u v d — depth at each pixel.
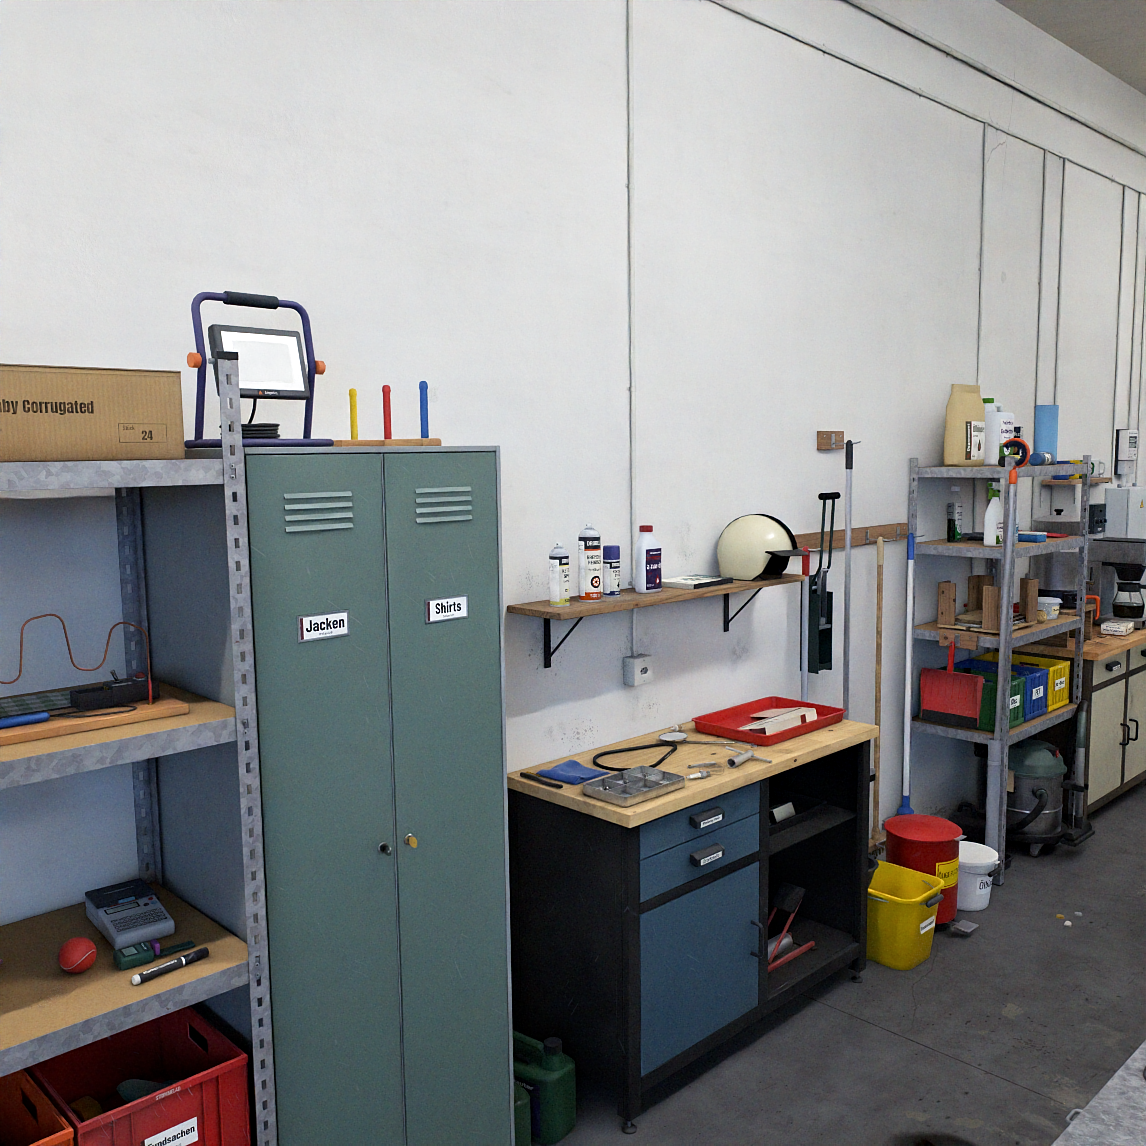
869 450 4.259
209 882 2.112
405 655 2.146
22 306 2.069
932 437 4.607
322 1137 2.093
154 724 1.827
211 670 2.020
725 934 3.021
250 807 1.938
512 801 3.018
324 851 2.048
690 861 2.879
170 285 2.266
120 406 1.735
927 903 3.615
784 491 3.875
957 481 4.796
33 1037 1.679
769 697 3.740
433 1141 2.291
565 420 3.093
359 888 2.110
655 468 3.379
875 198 4.154
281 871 1.986
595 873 2.798
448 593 2.210
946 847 3.883
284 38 2.405
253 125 2.369
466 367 2.829
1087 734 4.892
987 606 4.333
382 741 2.123
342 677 2.047
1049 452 4.665
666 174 3.315
